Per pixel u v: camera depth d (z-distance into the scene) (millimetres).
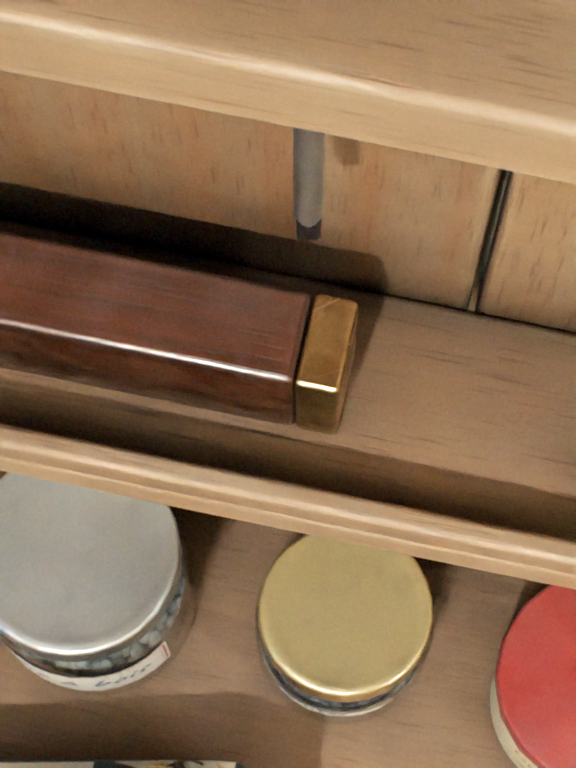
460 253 442
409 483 464
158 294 436
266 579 650
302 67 257
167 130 409
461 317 474
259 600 649
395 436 467
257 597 710
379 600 649
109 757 695
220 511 469
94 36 259
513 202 408
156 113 402
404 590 650
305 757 697
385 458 465
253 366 432
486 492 464
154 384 454
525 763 669
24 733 697
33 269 437
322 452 465
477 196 409
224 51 258
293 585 650
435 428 467
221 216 450
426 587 651
